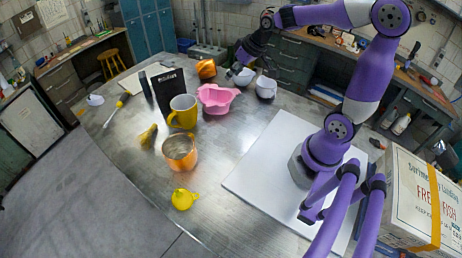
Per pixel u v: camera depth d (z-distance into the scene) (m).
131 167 0.510
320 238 0.111
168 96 0.624
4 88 0.905
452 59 0.767
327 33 1.527
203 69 0.754
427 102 0.908
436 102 0.816
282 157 0.512
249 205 0.434
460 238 0.145
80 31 1.726
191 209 0.429
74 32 1.660
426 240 0.187
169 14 2.391
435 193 0.250
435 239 0.178
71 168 1.459
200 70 0.756
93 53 2.056
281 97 0.728
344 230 0.352
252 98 0.722
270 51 1.704
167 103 0.643
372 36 1.339
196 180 0.485
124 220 1.170
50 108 1.507
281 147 0.537
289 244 0.360
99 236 1.059
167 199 0.446
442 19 0.646
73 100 1.655
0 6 0.647
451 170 0.997
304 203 0.301
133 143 0.574
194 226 0.399
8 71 1.098
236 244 0.369
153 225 1.161
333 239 0.109
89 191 1.310
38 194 1.219
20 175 1.309
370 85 0.216
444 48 0.780
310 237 0.354
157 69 0.908
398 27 0.137
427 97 0.867
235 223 0.404
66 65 1.400
